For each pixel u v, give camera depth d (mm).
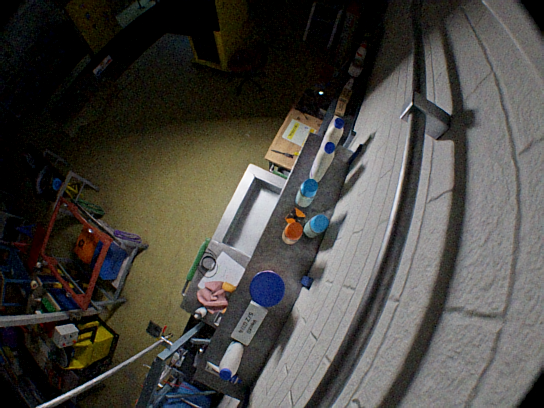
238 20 2562
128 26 1830
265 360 757
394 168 411
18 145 3080
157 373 792
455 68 226
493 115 135
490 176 133
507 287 80
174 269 2433
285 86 3146
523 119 89
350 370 161
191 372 1464
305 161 984
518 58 82
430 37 350
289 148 1891
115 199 2664
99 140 2942
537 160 73
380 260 196
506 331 63
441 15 283
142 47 2066
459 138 200
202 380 723
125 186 2714
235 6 2294
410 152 224
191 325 1586
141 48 2063
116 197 2671
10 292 2095
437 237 195
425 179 267
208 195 2677
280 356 598
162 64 3373
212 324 1488
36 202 2649
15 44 2411
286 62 3307
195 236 2542
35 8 2261
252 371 742
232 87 3144
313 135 1021
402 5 828
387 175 440
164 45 3559
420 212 253
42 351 1282
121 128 2986
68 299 1856
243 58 2644
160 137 2914
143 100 3130
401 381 134
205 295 1532
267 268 861
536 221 69
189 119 2987
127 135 2944
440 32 291
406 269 232
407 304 196
